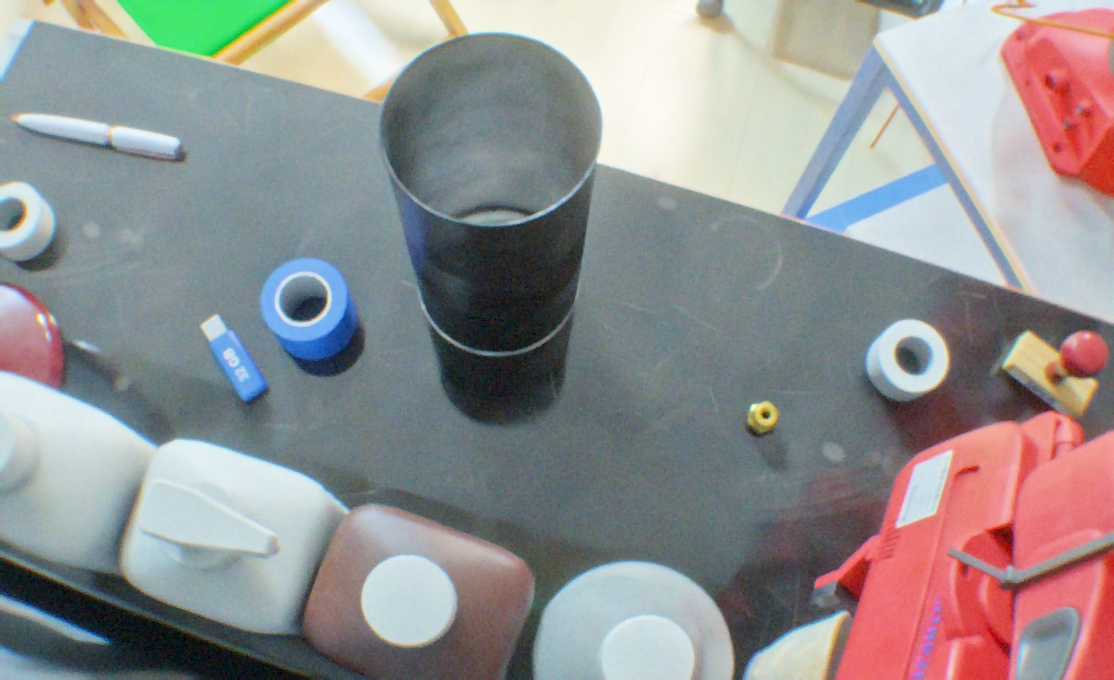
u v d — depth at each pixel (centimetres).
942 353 62.7
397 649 39.5
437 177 59.8
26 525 40.1
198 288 65.0
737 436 63.2
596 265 66.4
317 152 68.2
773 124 178.3
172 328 64.1
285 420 62.6
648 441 63.0
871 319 65.9
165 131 68.4
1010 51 99.8
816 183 128.6
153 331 64.0
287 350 63.5
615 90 179.2
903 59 99.7
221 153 68.0
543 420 63.2
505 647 40.3
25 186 64.2
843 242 67.5
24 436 39.1
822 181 129.0
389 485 61.6
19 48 70.3
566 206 46.8
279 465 61.7
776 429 63.4
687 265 66.6
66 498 40.6
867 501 62.2
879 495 62.3
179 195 67.0
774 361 64.8
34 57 70.1
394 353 64.1
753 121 178.3
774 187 174.4
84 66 69.9
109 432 42.1
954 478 42.3
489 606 40.4
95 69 69.9
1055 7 103.0
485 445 62.6
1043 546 30.7
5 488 39.0
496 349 63.2
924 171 154.0
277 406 62.8
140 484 44.3
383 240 66.4
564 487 61.9
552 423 63.1
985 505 38.7
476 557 41.1
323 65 179.0
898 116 179.9
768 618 59.8
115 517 42.5
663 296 65.9
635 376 64.2
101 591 58.8
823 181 129.1
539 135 56.9
